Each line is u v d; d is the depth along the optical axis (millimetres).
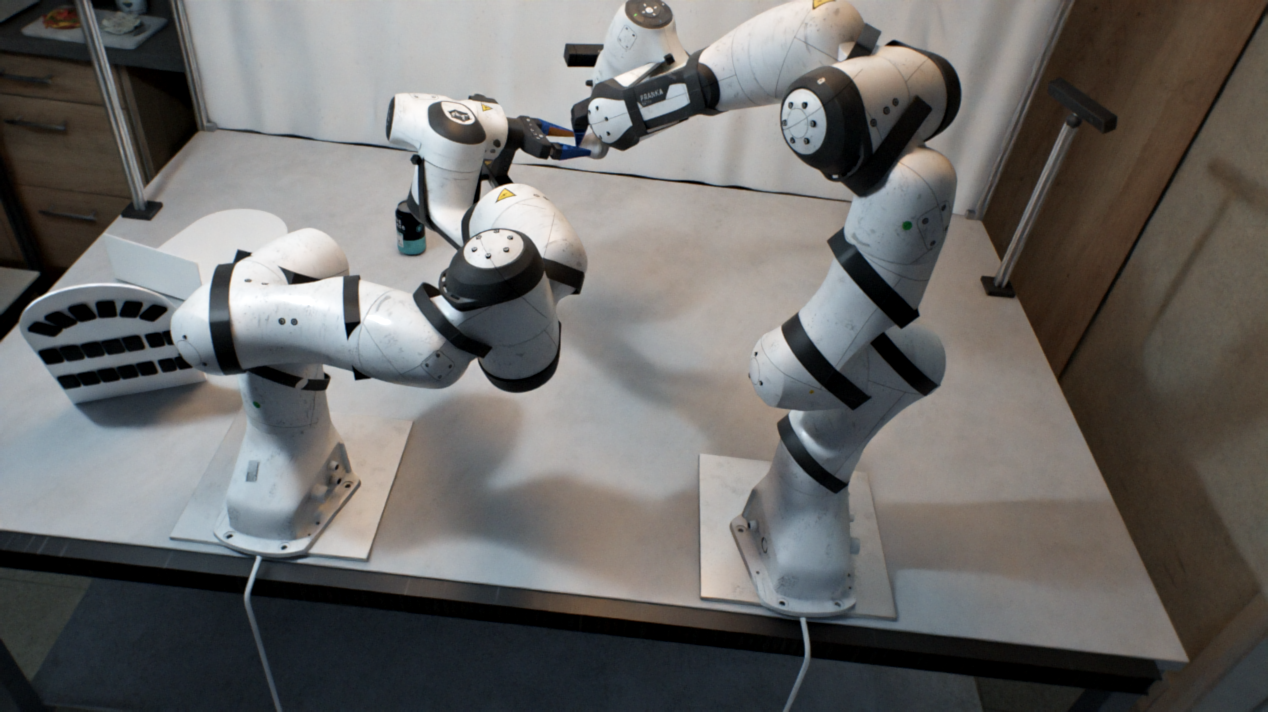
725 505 1387
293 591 1242
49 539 1242
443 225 1317
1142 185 2310
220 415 1446
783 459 1233
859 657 1256
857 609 1263
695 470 1449
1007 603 1305
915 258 975
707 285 1848
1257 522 1856
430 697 1756
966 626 1268
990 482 1490
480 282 982
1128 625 1295
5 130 2513
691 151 2128
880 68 941
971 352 1756
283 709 1711
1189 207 2223
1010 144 2027
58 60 2361
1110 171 2294
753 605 1262
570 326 1703
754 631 1234
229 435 1404
